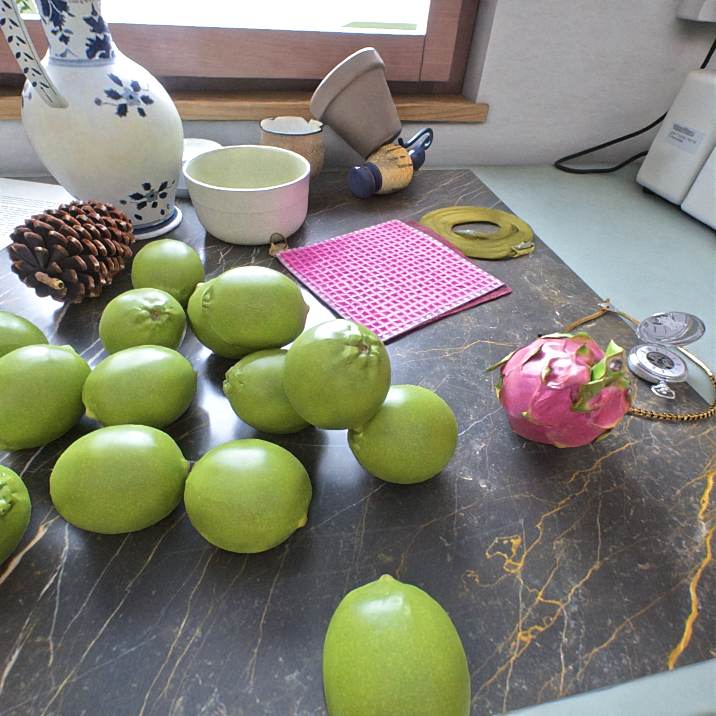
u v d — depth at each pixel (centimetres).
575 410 24.0
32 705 19.2
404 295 43.3
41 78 35.7
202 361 35.6
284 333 28.7
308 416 23.4
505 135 73.6
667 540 26.4
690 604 23.8
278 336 28.6
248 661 20.8
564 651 21.8
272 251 48.1
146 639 21.2
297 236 52.1
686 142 60.2
